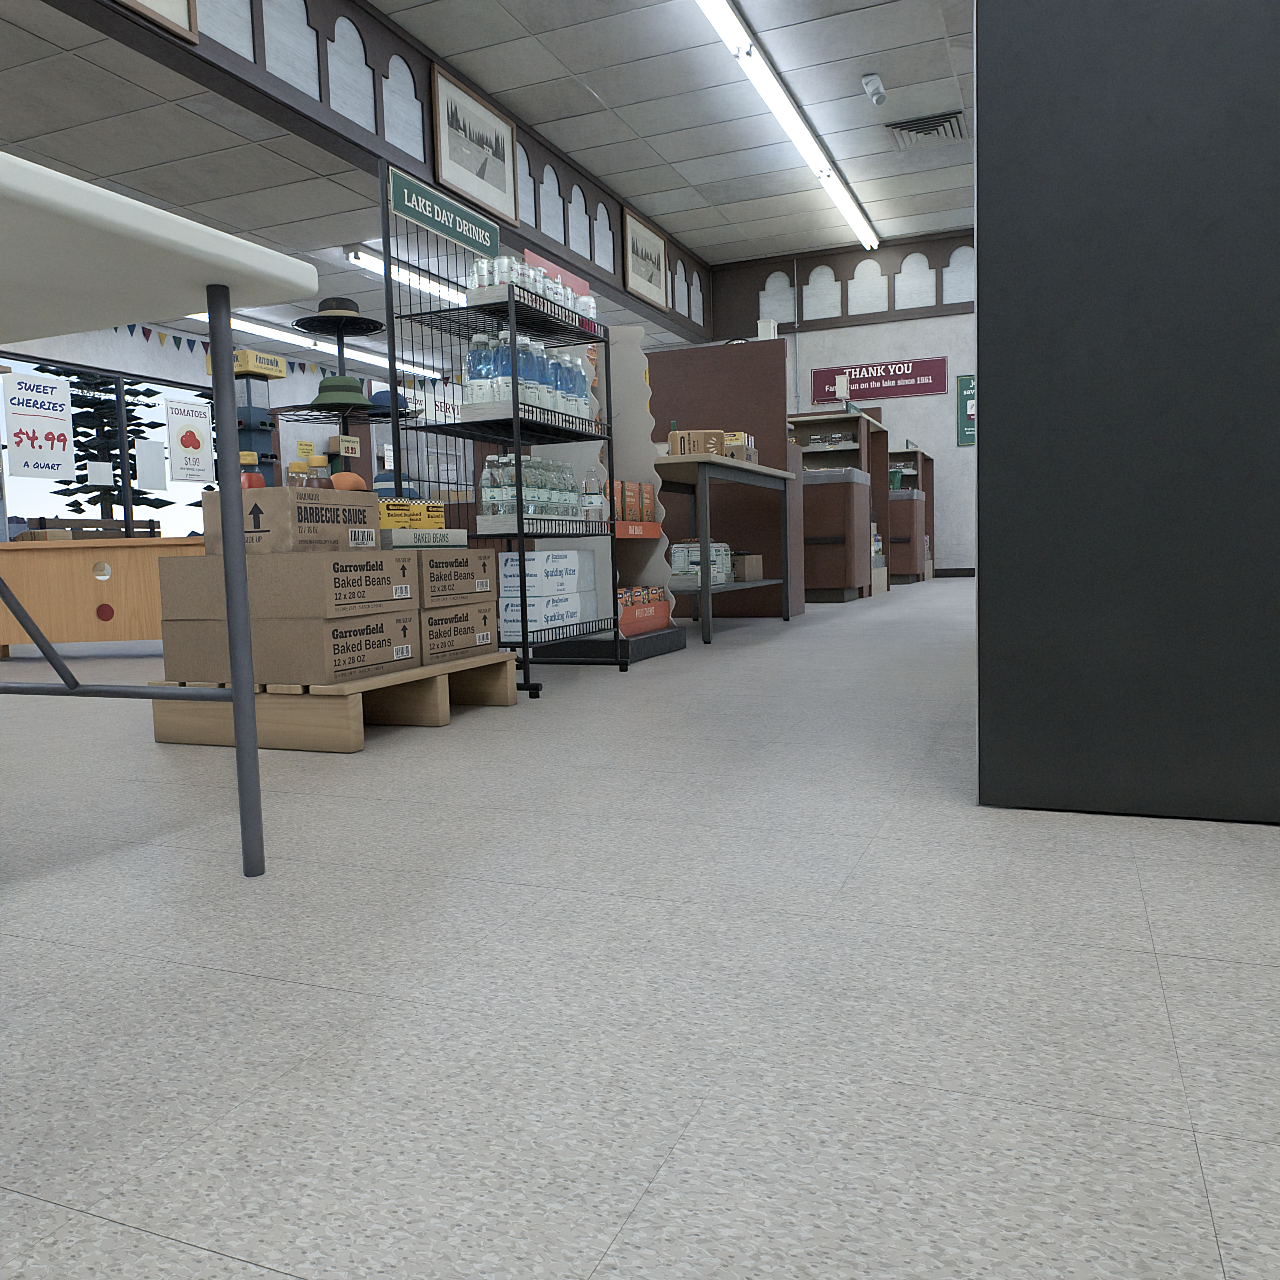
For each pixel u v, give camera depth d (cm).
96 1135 68.6
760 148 856.9
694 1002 86.0
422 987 90.7
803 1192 60.2
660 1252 55.4
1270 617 130.6
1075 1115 67.4
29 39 476.8
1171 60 129.4
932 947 96.2
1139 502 135.1
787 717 229.5
